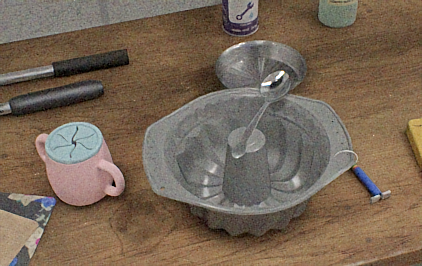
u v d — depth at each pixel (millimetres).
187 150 972
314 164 931
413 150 1016
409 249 892
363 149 1030
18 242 921
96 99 1142
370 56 1198
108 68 1203
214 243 912
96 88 1125
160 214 952
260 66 1171
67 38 1276
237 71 1163
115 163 1030
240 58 1181
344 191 970
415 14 1288
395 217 932
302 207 907
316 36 1249
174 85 1161
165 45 1247
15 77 1165
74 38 1275
